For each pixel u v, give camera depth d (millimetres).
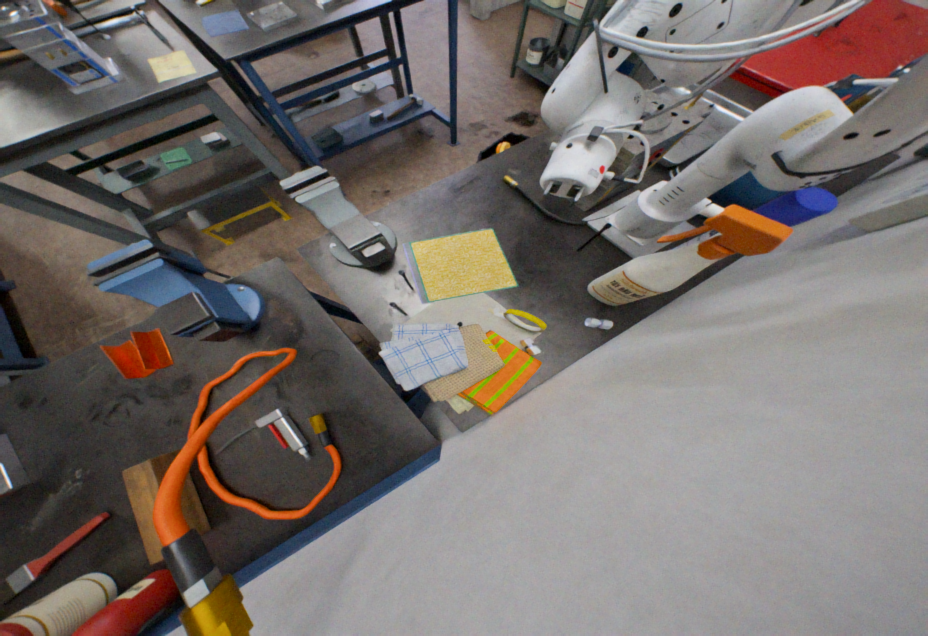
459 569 171
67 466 442
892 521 89
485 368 435
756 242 260
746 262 481
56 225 1645
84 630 310
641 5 188
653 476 157
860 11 743
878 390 133
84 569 396
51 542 408
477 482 263
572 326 495
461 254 549
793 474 118
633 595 108
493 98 1903
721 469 138
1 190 878
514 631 120
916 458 101
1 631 308
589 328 493
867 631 72
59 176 1173
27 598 387
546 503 184
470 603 144
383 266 548
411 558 208
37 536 411
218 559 395
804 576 88
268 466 434
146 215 1505
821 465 115
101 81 830
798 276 307
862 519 93
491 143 1763
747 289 355
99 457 446
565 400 336
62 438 457
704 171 376
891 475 100
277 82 2030
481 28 2178
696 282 517
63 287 1501
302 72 2060
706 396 198
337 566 257
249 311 503
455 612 144
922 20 722
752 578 94
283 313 520
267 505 416
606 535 139
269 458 438
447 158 1732
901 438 109
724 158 351
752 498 118
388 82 1750
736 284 398
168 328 403
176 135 1391
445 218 582
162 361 494
